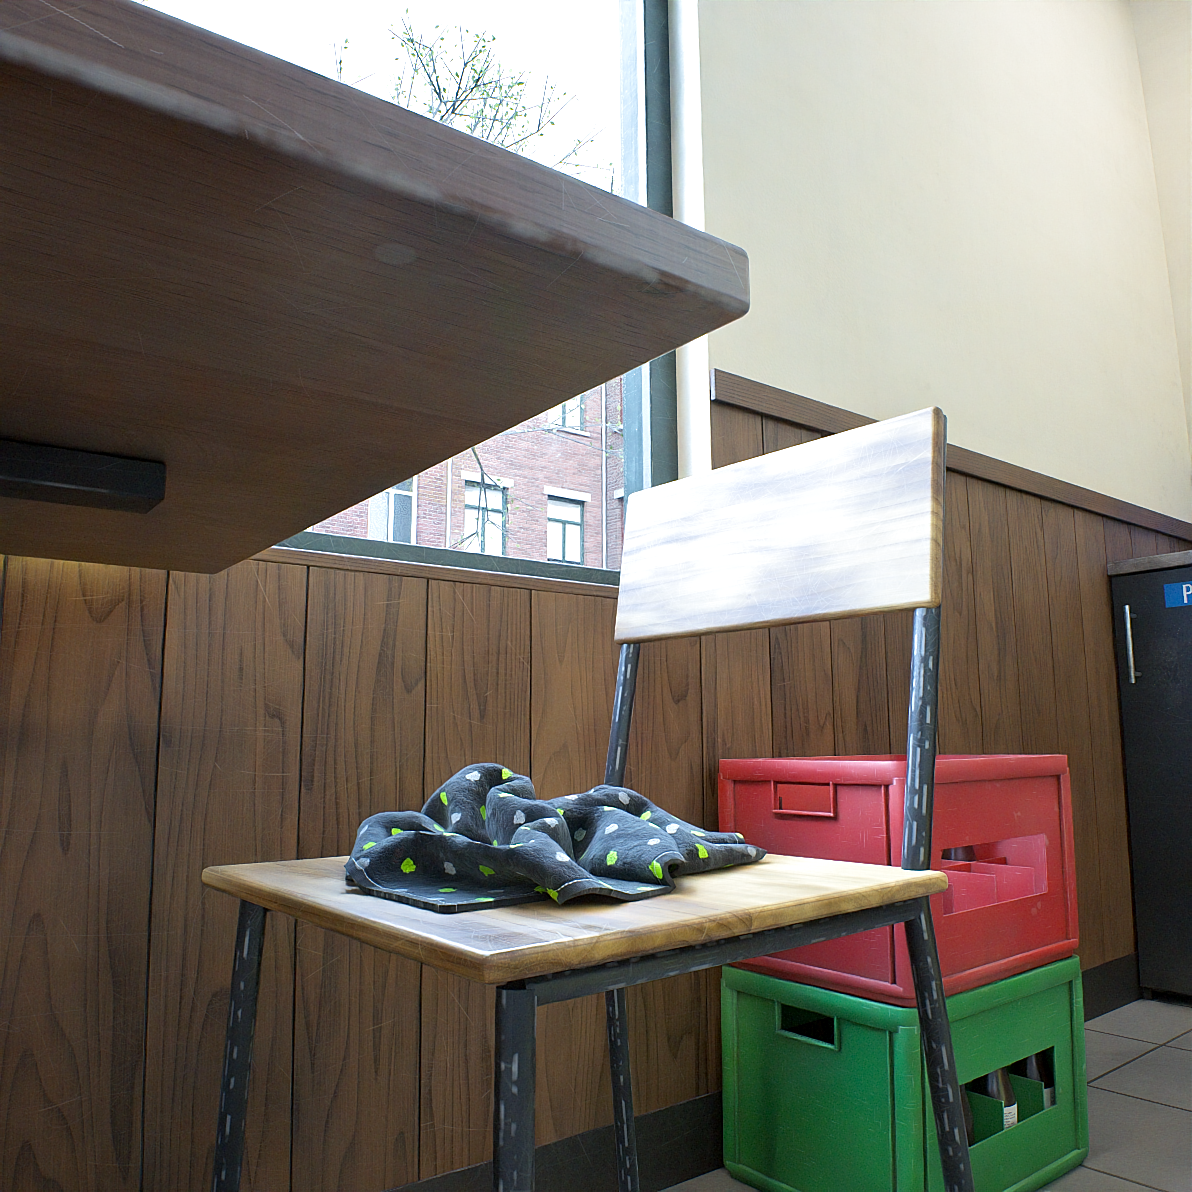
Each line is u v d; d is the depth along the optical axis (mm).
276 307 344
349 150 260
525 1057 452
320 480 575
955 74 2012
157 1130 853
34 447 493
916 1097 1018
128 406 443
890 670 1599
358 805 1013
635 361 398
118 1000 849
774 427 1497
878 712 1566
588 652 1223
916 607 748
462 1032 1051
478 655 1125
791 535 861
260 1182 901
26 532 709
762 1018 1198
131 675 893
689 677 1322
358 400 440
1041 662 1907
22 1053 798
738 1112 1212
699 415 1429
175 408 447
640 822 662
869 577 785
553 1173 1092
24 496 518
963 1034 1093
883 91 1824
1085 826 1939
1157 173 2656
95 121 236
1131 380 2358
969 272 1930
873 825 1096
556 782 1168
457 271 319
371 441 501
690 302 344
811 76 1684
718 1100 1255
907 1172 1006
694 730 1316
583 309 349
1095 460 2172
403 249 304
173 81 232
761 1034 1197
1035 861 1326
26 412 449
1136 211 2534
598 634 1236
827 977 1117
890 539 778
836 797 1141
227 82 241
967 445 1837
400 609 1071
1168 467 2431
